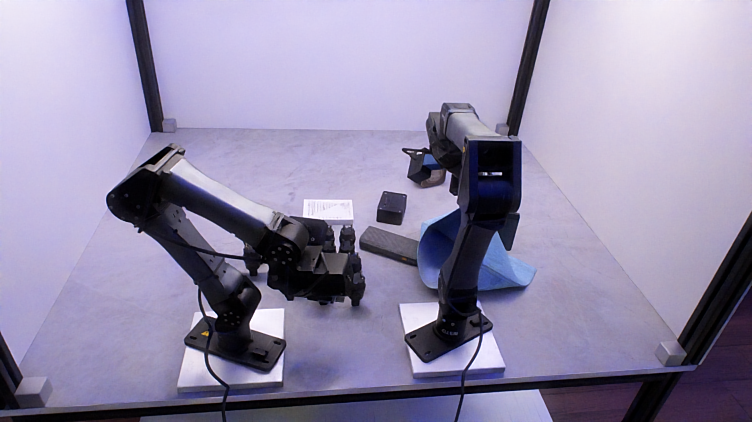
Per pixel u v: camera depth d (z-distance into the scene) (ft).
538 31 5.671
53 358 3.117
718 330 3.269
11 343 2.977
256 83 5.706
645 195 3.987
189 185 2.519
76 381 2.995
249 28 5.366
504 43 5.825
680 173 3.610
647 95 3.949
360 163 5.487
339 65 5.716
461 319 3.307
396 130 6.260
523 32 5.782
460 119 2.984
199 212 2.584
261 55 5.540
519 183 2.592
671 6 3.678
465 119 2.985
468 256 2.922
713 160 3.315
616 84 4.342
